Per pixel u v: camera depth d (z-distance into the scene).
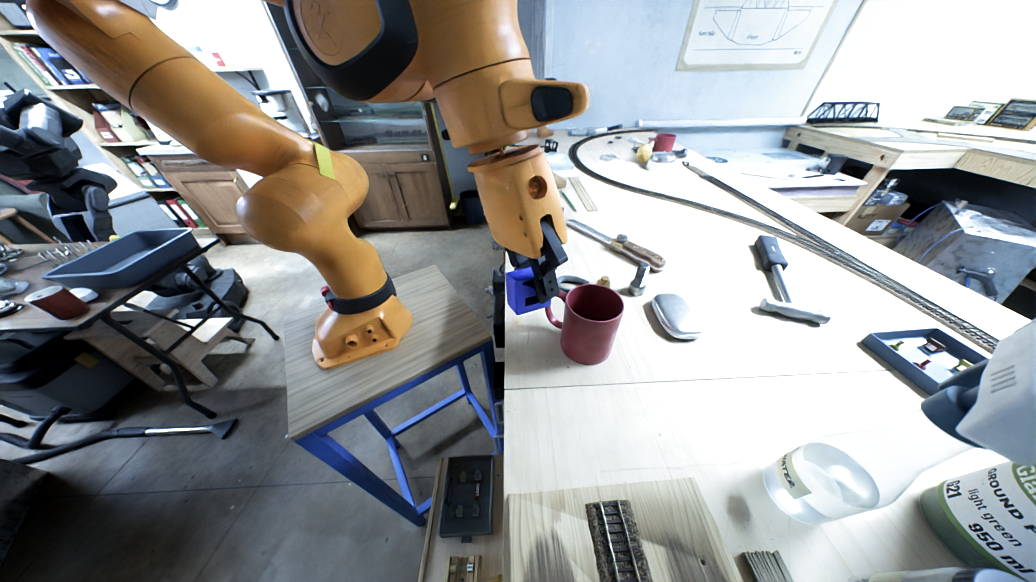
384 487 0.776
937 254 1.235
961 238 1.164
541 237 0.274
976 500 0.239
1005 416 0.141
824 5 1.484
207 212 2.522
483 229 2.972
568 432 0.342
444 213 2.804
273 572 0.989
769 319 0.484
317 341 0.606
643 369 0.410
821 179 1.496
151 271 1.132
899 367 0.398
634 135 1.636
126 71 0.324
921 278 0.566
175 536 1.068
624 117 1.795
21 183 2.321
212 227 2.611
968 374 0.191
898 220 1.706
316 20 0.194
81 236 1.441
